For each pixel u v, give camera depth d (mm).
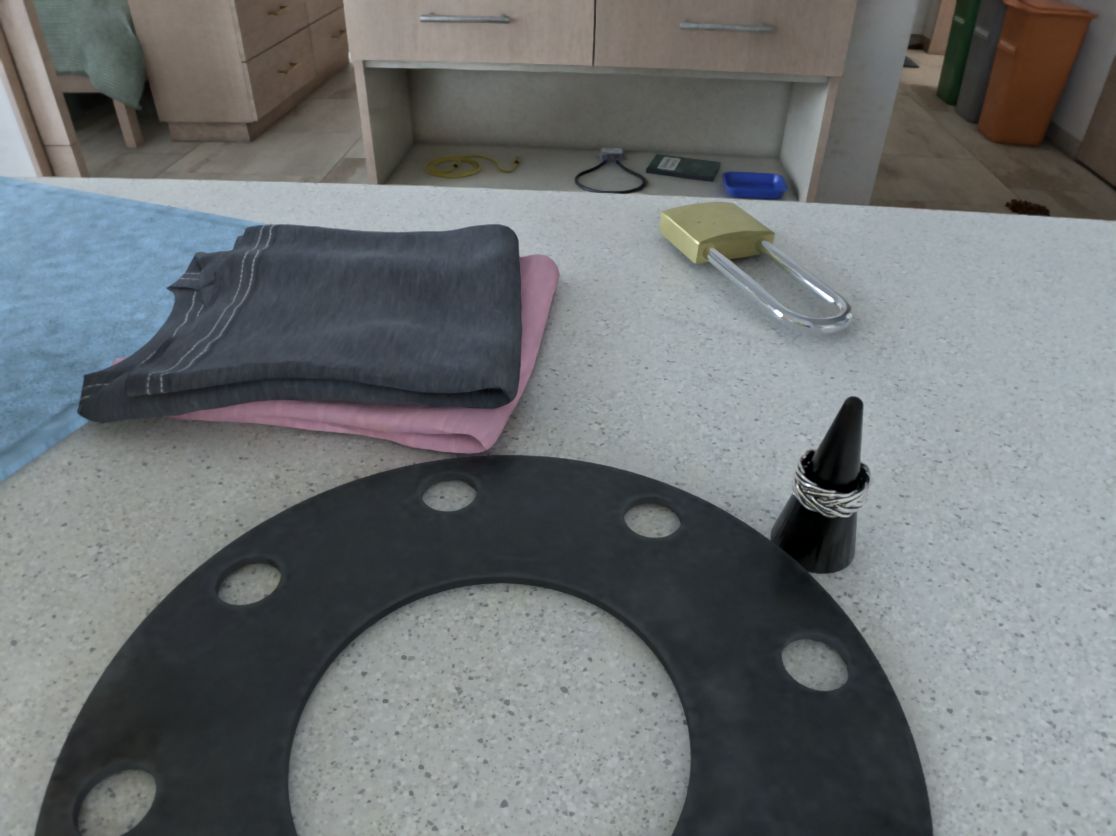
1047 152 3040
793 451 307
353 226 473
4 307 382
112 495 280
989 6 3122
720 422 321
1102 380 351
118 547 260
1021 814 191
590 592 243
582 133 1798
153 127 3101
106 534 265
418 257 390
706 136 1782
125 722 203
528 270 394
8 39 1790
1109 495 288
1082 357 367
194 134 2941
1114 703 217
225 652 222
